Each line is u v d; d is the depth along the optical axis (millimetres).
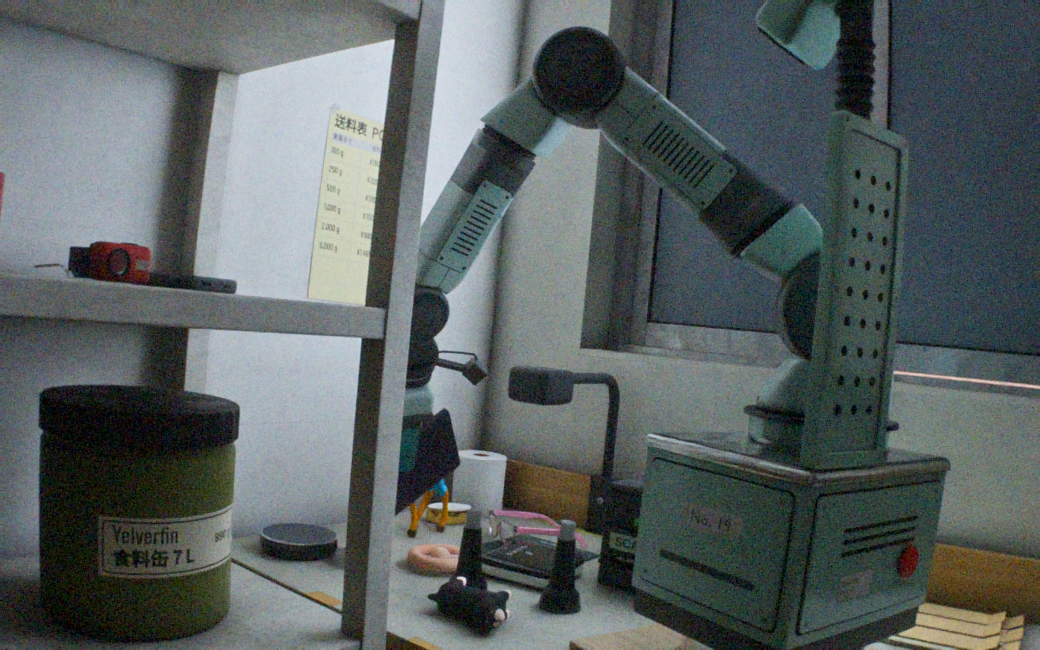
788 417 762
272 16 793
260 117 1116
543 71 854
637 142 836
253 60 954
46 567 708
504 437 1561
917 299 1231
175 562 720
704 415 1322
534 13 1566
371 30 824
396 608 927
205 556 750
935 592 1057
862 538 696
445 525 1339
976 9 1175
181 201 1029
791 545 656
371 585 799
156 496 706
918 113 1235
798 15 672
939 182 1214
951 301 1198
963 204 1190
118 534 691
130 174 964
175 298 604
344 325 748
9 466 861
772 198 796
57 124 876
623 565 1081
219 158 1018
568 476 1437
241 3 757
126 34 860
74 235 911
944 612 994
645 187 1553
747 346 1418
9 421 859
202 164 1007
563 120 892
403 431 1017
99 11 780
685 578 749
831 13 696
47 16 793
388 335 792
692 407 1336
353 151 1263
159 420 705
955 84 1198
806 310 771
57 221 891
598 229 1488
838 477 664
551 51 850
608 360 1434
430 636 853
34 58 840
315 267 1224
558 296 1503
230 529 801
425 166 812
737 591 695
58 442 702
